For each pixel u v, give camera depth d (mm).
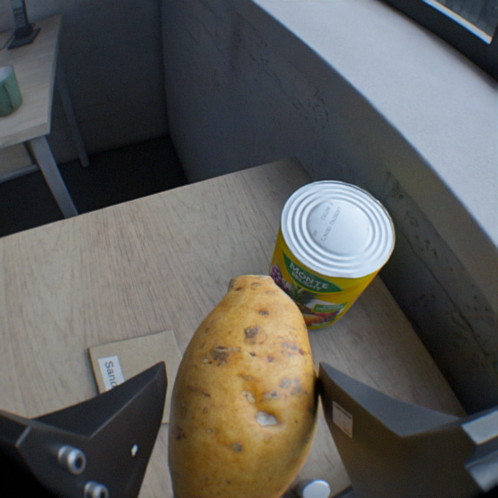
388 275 374
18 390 188
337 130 400
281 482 74
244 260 312
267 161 620
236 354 100
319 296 219
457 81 351
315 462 191
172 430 89
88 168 1501
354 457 70
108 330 249
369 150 356
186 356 109
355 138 373
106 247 302
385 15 465
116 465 55
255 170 389
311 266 202
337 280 201
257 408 87
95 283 276
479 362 252
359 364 252
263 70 537
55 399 194
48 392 197
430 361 253
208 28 735
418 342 267
